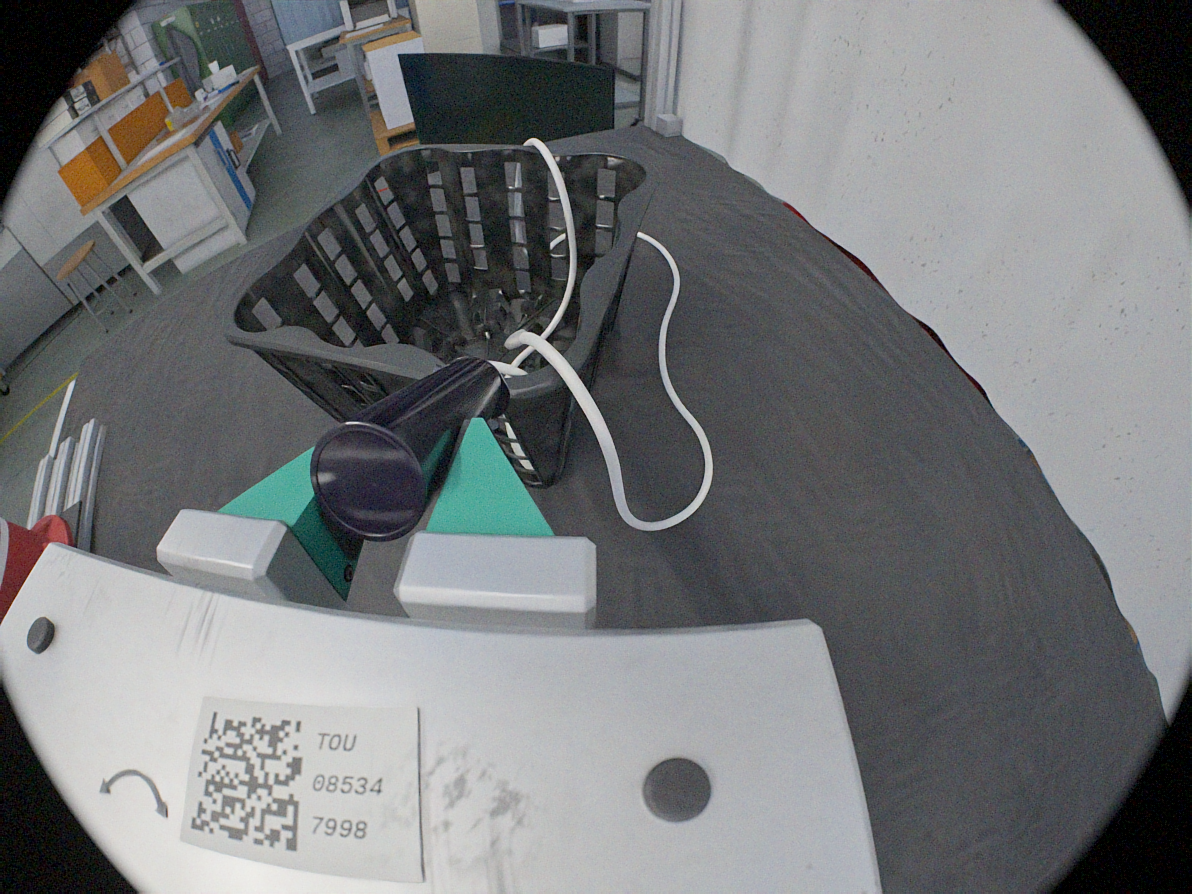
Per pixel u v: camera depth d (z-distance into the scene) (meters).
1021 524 0.341
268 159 2.611
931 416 0.409
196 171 1.477
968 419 0.408
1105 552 0.304
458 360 0.137
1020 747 0.232
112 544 0.332
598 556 0.345
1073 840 0.164
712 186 0.629
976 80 0.256
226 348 0.475
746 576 0.334
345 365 0.221
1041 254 0.290
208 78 1.999
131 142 1.306
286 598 0.058
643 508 0.365
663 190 0.618
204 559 0.052
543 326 0.447
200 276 1.804
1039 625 0.287
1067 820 0.178
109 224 1.300
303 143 2.682
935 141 0.345
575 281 0.442
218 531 0.056
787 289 0.502
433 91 1.496
